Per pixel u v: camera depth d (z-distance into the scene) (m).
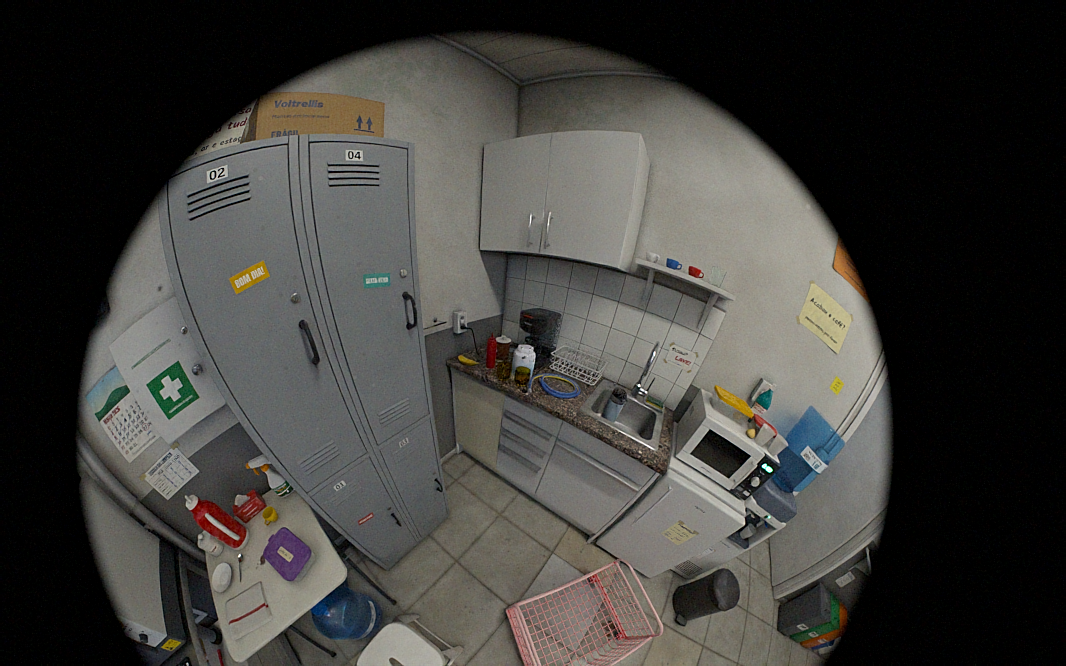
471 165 0.661
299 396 0.444
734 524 0.629
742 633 0.718
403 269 0.479
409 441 0.844
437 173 0.605
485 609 1.102
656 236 0.666
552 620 1.053
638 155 0.348
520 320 1.133
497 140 0.616
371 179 0.280
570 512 1.350
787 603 0.639
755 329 0.564
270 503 0.720
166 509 0.364
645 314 0.920
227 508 0.619
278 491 0.716
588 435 0.978
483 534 1.441
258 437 0.395
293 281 0.309
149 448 0.283
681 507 0.804
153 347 0.192
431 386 1.335
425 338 1.115
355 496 0.745
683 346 0.867
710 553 0.917
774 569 0.939
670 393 1.034
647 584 1.156
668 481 0.803
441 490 1.153
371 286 0.447
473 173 0.699
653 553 1.039
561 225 0.716
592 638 0.911
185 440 0.410
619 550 1.224
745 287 0.508
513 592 1.176
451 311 1.146
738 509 0.643
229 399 0.308
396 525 1.048
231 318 0.247
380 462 0.773
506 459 1.508
